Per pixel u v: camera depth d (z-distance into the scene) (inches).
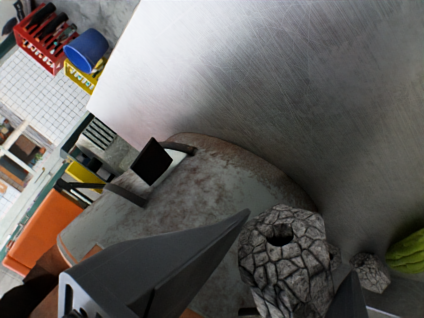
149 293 2.65
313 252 3.78
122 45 9.04
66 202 39.19
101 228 8.82
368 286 12.93
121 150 62.91
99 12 59.30
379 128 6.13
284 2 4.82
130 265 2.80
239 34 6.10
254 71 6.91
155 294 2.71
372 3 3.92
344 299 3.78
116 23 59.92
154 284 2.69
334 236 13.78
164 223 8.53
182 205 8.97
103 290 2.39
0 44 70.56
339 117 6.61
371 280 12.21
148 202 9.24
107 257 2.78
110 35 65.57
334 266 14.21
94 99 15.54
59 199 38.65
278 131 8.62
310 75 6.02
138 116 14.06
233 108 8.88
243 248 4.34
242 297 7.67
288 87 6.74
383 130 6.10
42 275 11.89
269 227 4.33
